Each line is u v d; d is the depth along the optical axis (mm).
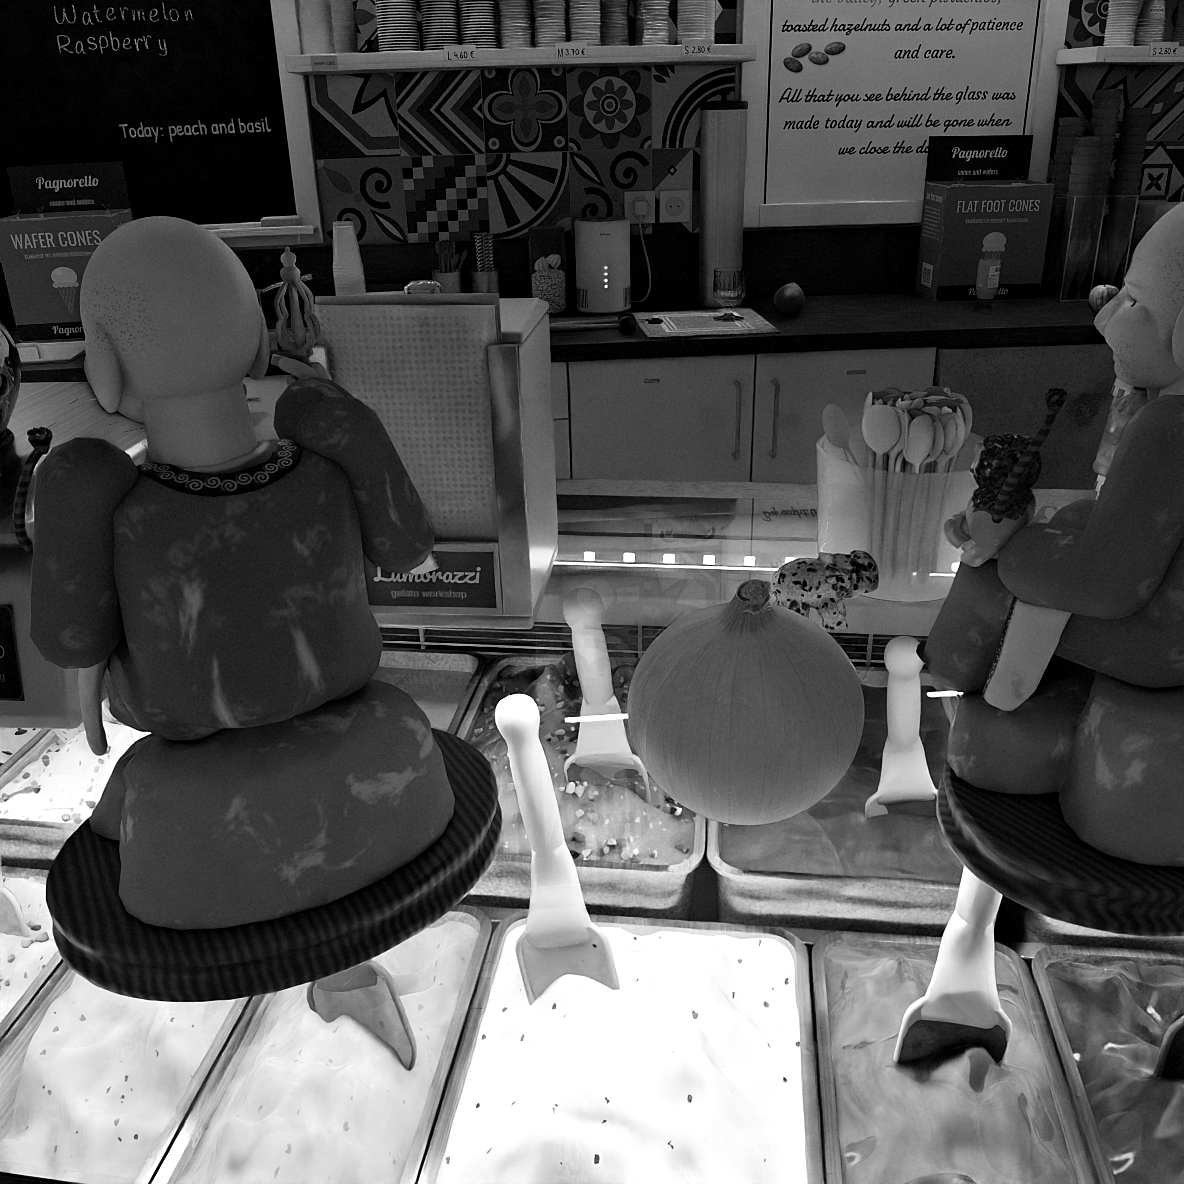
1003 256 2786
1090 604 312
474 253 2837
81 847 352
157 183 2699
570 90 2705
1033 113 2809
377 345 484
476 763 392
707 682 347
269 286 2679
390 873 335
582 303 2767
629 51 2466
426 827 343
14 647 415
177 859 306
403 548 334
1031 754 357
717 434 2586
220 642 292
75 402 576
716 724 343
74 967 321
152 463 296
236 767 310
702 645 356
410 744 334
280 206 2750
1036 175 2872
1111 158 2787
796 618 369
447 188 2779
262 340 308
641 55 2472
